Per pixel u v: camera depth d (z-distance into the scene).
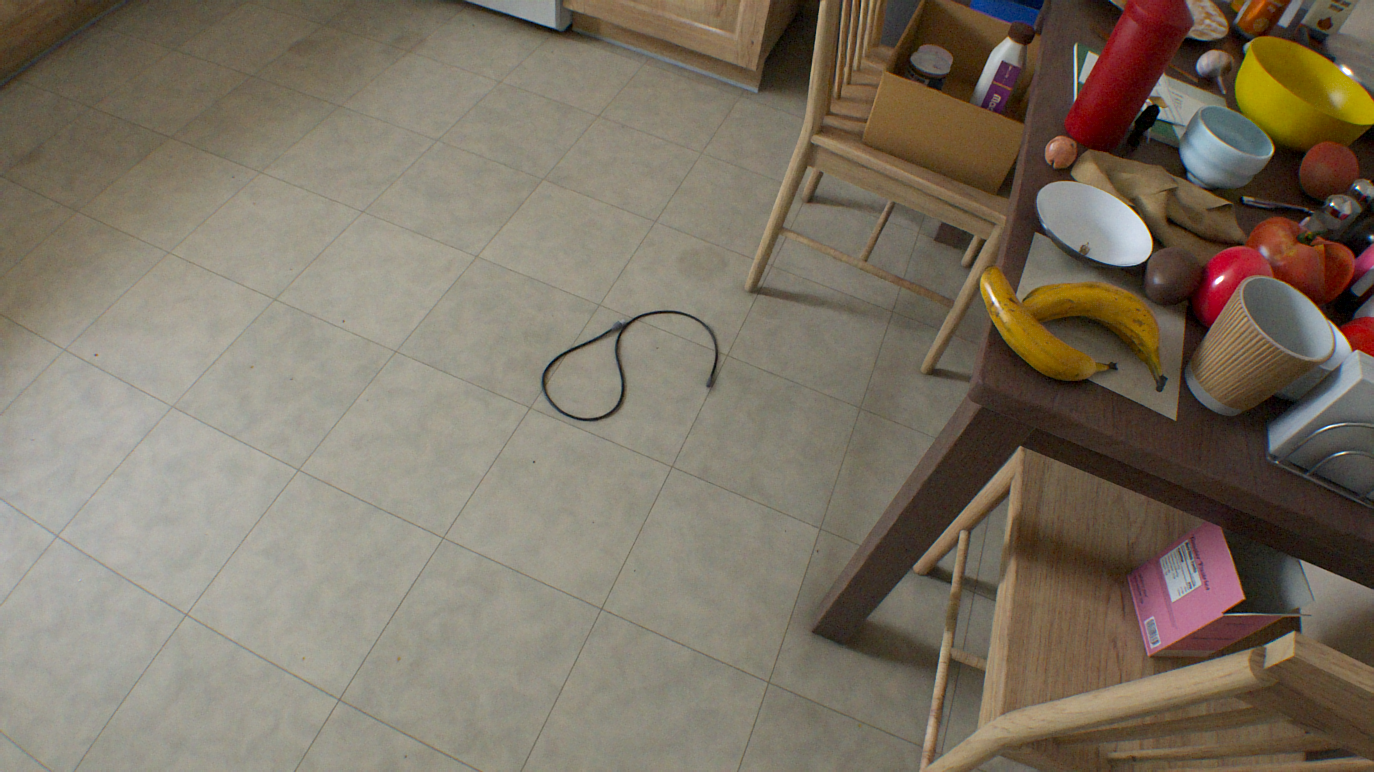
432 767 1.112
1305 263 0.776
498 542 1.334
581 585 1.311
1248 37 1.254
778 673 1.270
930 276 1.882
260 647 1.171
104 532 1.231
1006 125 1.254
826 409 1.601
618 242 1.801
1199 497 0.763
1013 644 0.874
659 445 1.494
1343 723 0.469
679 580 1.340
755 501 1.452
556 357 1.576
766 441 1.534
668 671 1.247
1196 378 0.728
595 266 1.746
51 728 1.040
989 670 0.915
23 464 1.273
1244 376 0.676
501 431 1.464
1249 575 0.838
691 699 1.226
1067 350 0.701
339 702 1.144
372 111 1.961
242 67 2.008
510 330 1.607
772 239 1.620
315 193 1.762
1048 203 0.851
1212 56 1.108
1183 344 0.778
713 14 2.039
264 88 1.965
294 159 1.820
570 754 1.153
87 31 2.038
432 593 1.266
